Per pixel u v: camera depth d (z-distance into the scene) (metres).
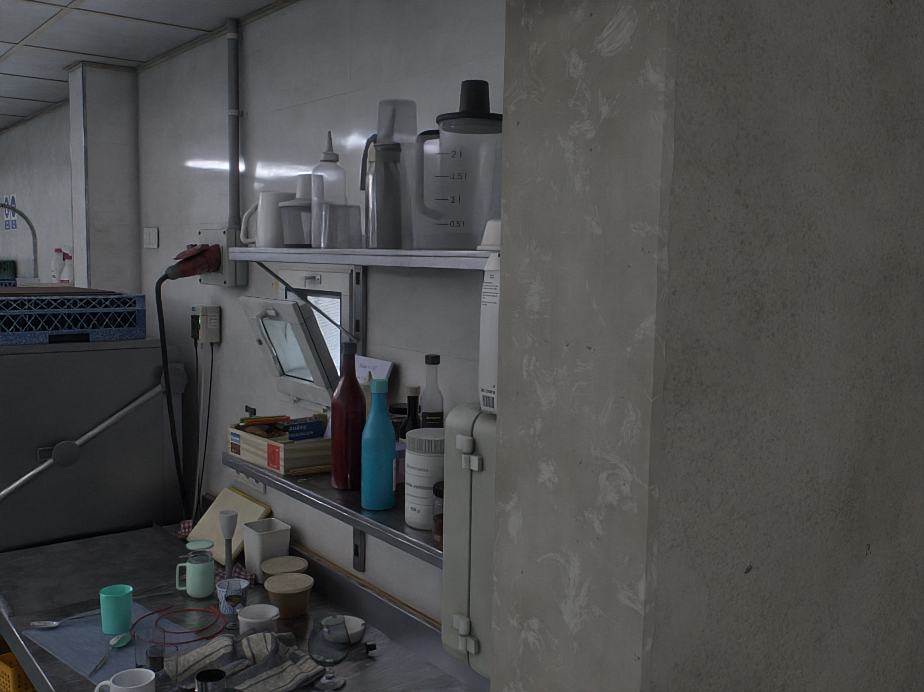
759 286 0.631
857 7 0.675
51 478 2.804
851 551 0.746
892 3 0.705
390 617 2.162
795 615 0.701
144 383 2.956
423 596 2.088
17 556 2.677
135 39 2.967
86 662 2.002
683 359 0.587
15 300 2.718
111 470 2.916
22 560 2.644
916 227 0.763
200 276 2.867
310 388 2.382
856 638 0.765
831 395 0.704
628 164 0.575
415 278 2.050
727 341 0.614
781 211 0.639
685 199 0.573
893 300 0.750
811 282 0.671
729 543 0.638
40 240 4.767
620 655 0.603
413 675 1.974
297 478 1.908
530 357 0.658
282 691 1.883
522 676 0.683
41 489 2.789
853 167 0.693
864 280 0.718
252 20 2.637
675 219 0.569
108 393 2.887
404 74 2.044
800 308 0.665
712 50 0.576
